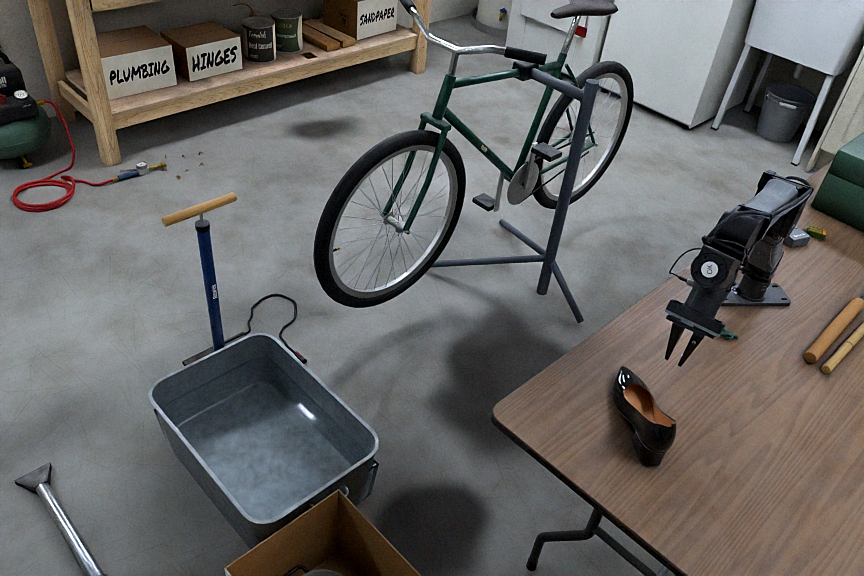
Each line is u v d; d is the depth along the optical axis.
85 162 3.308
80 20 2.869
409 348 2.544
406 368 2.467
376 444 1.908
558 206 2.541
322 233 2.124
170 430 1.959
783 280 1.793
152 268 2.760
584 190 3.182
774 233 1.405
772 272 1.608
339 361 2.465
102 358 2.378
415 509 2.039
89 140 3.465
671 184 3.627
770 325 1.650
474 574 1.901
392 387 2.393
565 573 1.925
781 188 1.321
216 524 1.947
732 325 1.638
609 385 1.456
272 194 3.234
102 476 2.030
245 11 4.070
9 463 2.035
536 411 1.384
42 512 1.926
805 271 1.833
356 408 2.309
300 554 1.776
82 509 1.945
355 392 2.362
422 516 2.024
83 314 2.531
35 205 2.957
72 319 2.507
